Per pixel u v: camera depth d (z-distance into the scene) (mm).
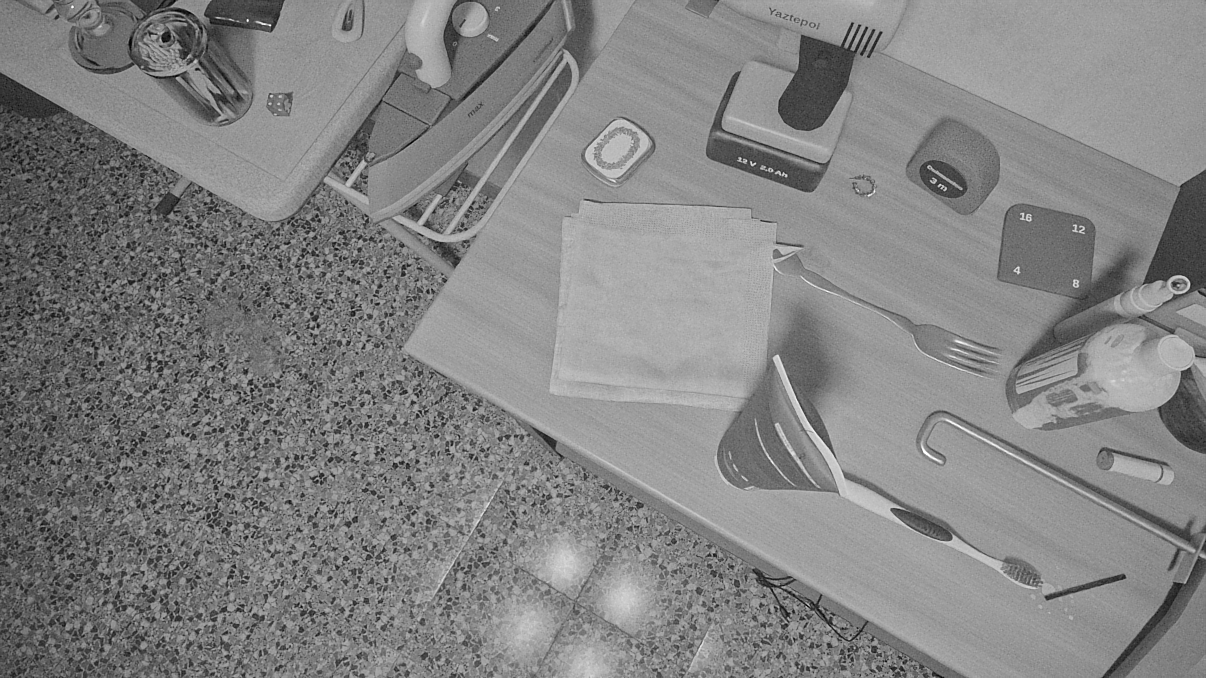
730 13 662
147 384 1519
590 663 1357
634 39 655
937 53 622
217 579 1409
